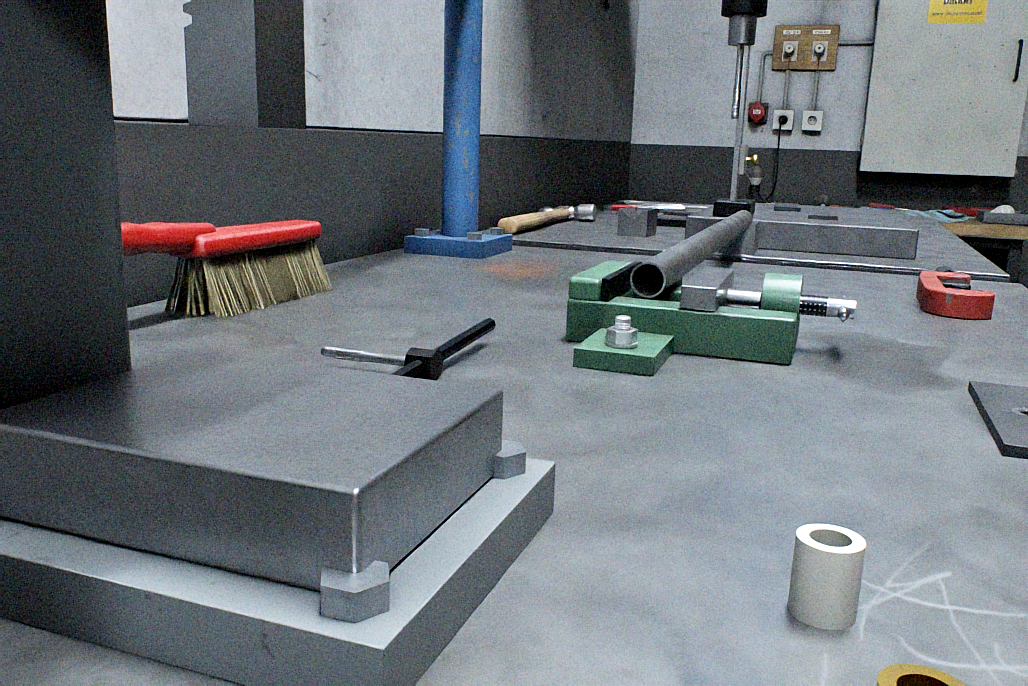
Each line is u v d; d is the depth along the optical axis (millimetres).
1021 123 3330
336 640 203
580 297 591
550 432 412
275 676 211
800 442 409
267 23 242
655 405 460
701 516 323
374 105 1010
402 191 1098
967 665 234
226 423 256
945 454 399
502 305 725
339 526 214
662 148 3996
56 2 284
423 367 484
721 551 296
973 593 273
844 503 340
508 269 928
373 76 1001
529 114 1507
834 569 246
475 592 252
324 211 935
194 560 233
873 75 3470
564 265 973
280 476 219
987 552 302
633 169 4061
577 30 1715
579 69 1755
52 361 298
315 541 218
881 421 445
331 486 214
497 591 265
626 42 2093
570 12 1661
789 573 282
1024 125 3491
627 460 378
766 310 574
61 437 242
